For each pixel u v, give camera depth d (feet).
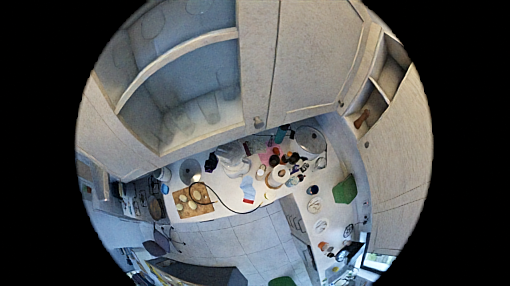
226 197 2.738
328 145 3.373
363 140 1.223
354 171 2.408
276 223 4.877
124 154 0.586
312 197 2.707
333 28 0.251
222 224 4.806
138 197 2.323
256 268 3.449
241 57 0.559
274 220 4.954
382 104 0.850
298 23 0.315
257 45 0.499
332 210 2.466
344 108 1.486
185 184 2.782
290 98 1.091
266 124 1.392
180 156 1.252
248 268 3.443
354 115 1.679
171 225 4.306
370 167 1.093
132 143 0.610
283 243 4.307
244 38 0.428
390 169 0.537
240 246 4.255
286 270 3.193
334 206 2.514
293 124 3.672
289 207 3.618
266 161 3.149
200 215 2.473
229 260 3.713
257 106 1.051
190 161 3.040
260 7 0.190
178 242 3.530
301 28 0.360
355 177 2.366
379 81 0.618
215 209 2.585
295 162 2.831
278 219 4.970
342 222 2.199
